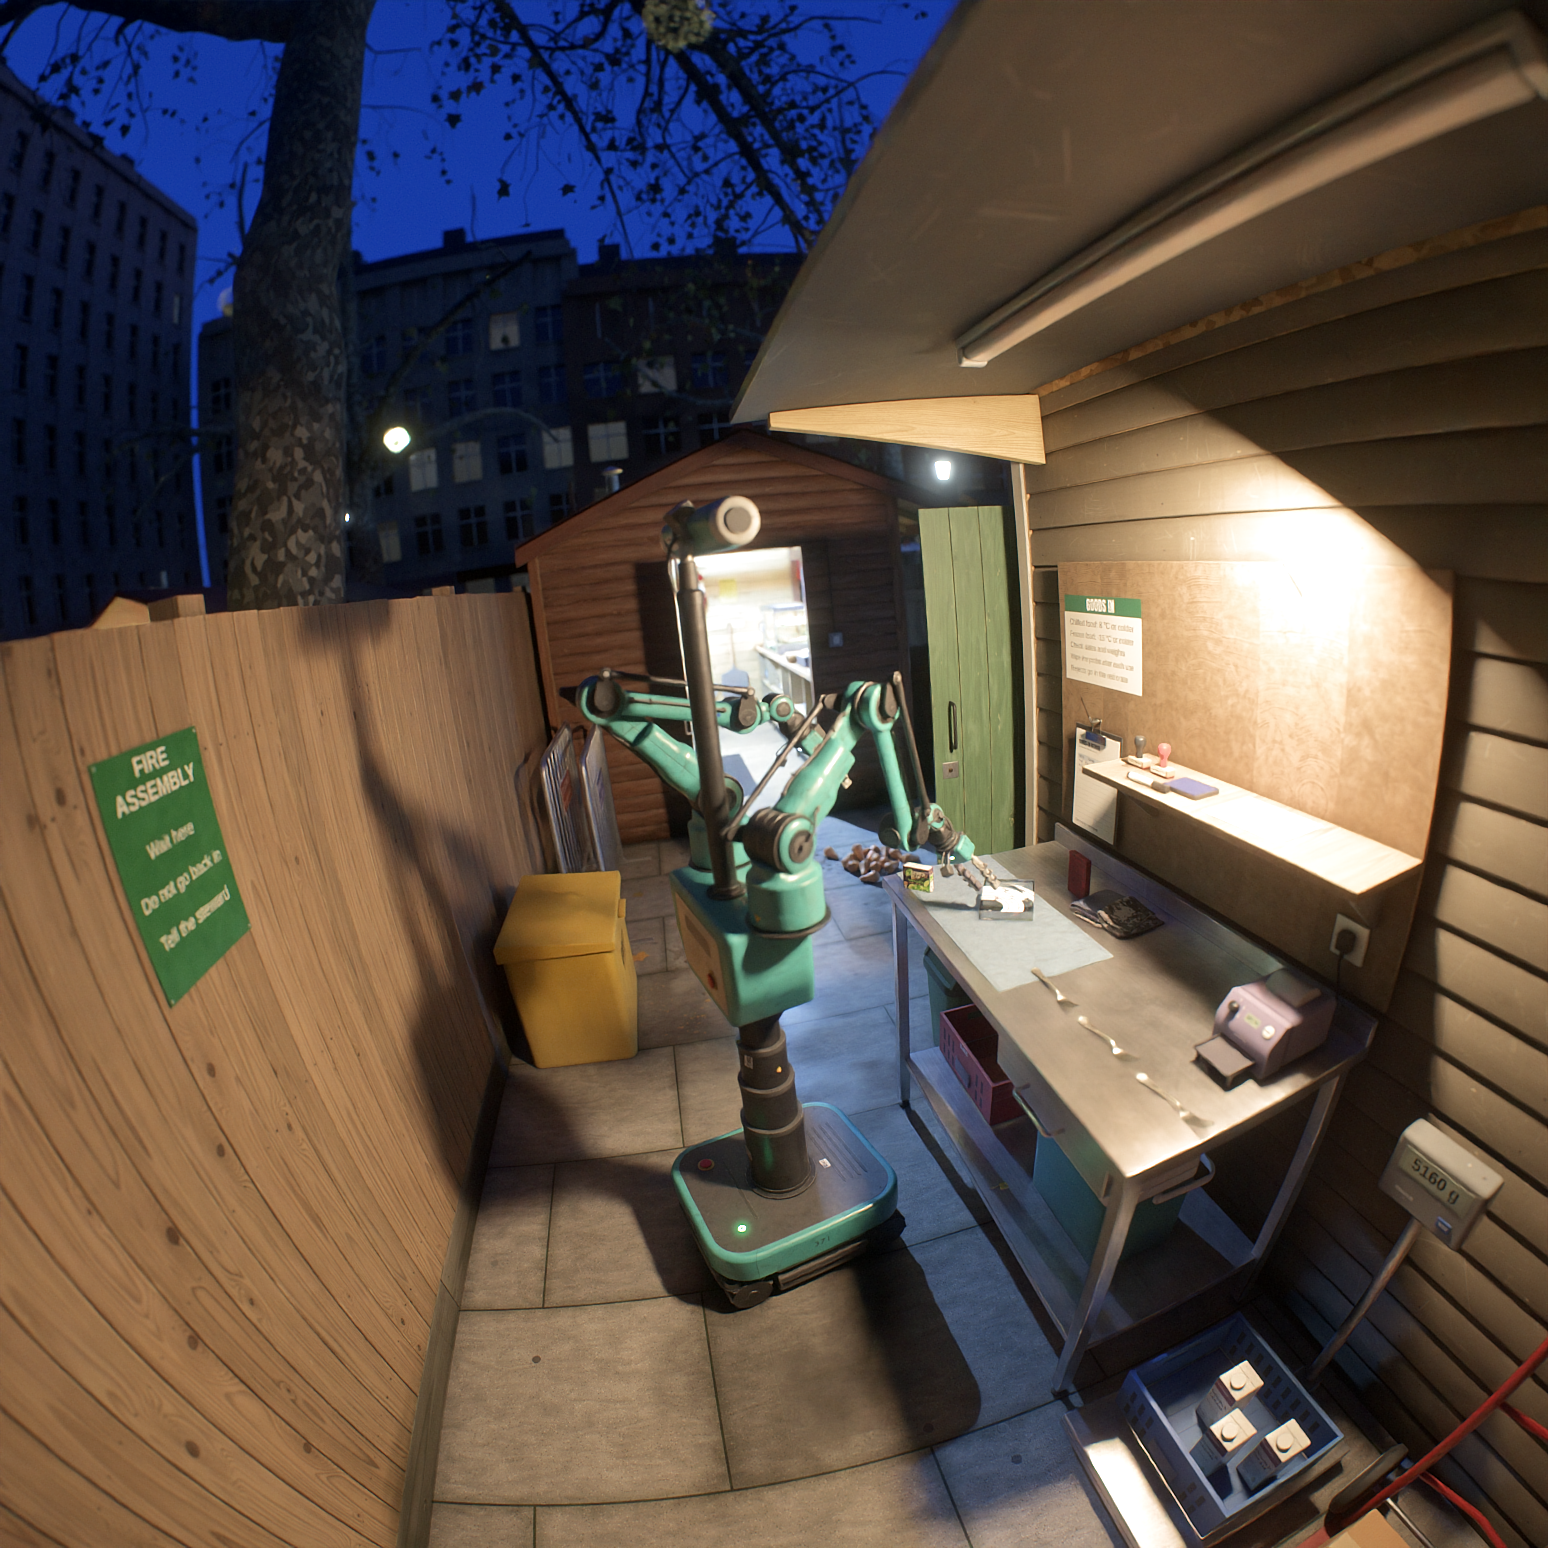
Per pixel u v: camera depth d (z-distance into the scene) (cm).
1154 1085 103.0
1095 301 107.0
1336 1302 94.0
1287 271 84.5
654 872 445.4
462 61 516.9
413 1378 104.0
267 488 316.9
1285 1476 58.9
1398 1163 78.2
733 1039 269.1
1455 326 65.2
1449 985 82.5
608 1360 129.6
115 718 76.8
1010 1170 161.1
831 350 128.8
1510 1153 63.4
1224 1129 89.2
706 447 447.8
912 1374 121.8
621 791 489.6
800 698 679.7
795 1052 257.5
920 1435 105.0
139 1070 67.2
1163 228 67.0
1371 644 95.1
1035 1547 72.4
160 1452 35.3
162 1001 76.7
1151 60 37.8
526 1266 159.0
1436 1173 69.7
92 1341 36.8
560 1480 94.7
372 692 186.5
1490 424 64.9
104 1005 63.8
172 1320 51.8
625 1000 258.4
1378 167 46.5
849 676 504.3
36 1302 32.2
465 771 275.0
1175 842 157.9
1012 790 254.8
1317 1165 109.1
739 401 164.3
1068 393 176.6
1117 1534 70.2
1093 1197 124.1
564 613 457.1
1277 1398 80.5
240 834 109.4
